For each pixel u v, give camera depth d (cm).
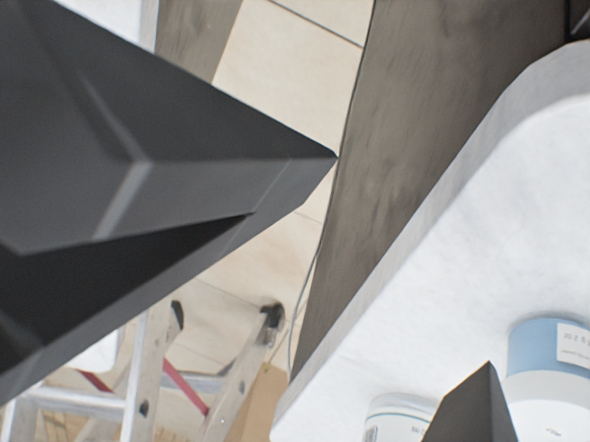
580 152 23.5
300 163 8.8
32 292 7.3
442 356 37.5
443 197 29.1
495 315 32.8
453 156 32.7
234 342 237.4
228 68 136.3
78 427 393.3
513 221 27.3
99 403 148.9
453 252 30.0
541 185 25.3
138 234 8.2
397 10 66.3
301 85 134.0
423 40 48.9
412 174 39.7
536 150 24.0
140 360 146.0
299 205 10.6
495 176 25.6
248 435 228.5
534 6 28.1
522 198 26.1
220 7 57.9
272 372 241.2
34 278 7.4
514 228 27.6
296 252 181.1
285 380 241.7
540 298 30.7
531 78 24.1
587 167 23.9
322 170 9.9
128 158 5.4
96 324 7.7
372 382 42.7
